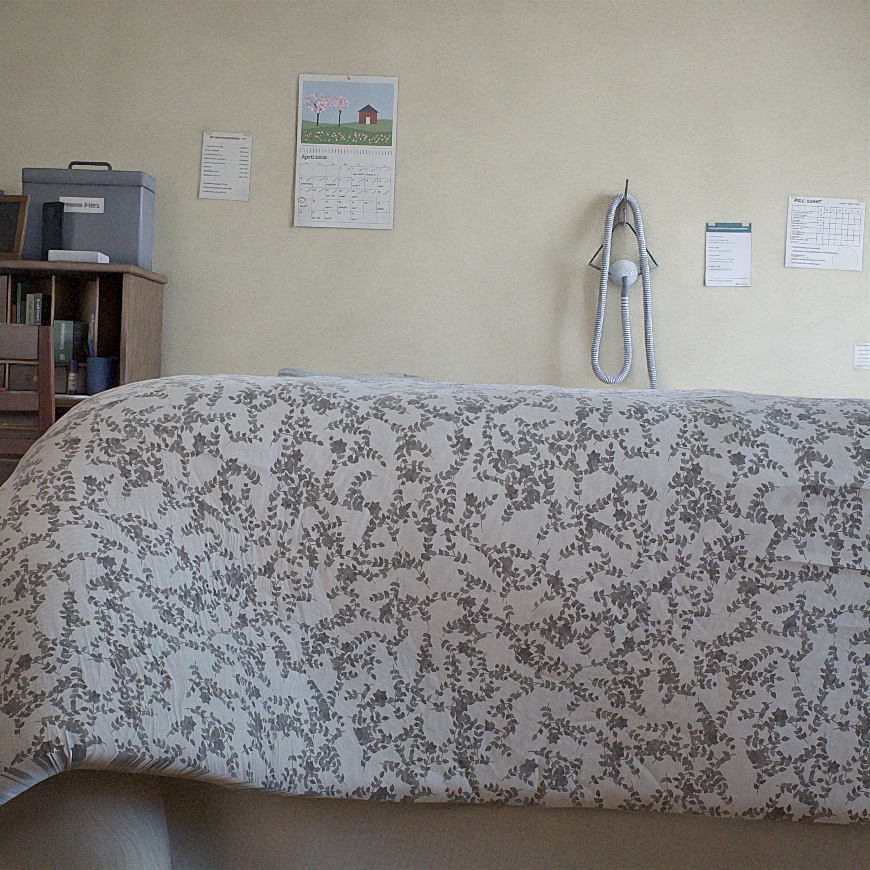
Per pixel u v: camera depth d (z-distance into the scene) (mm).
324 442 1392
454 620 1378
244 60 4770
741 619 1363
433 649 1384
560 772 1375
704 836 1412
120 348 4291
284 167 4776
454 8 4752
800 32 4731
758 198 4748
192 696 1285
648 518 1368
